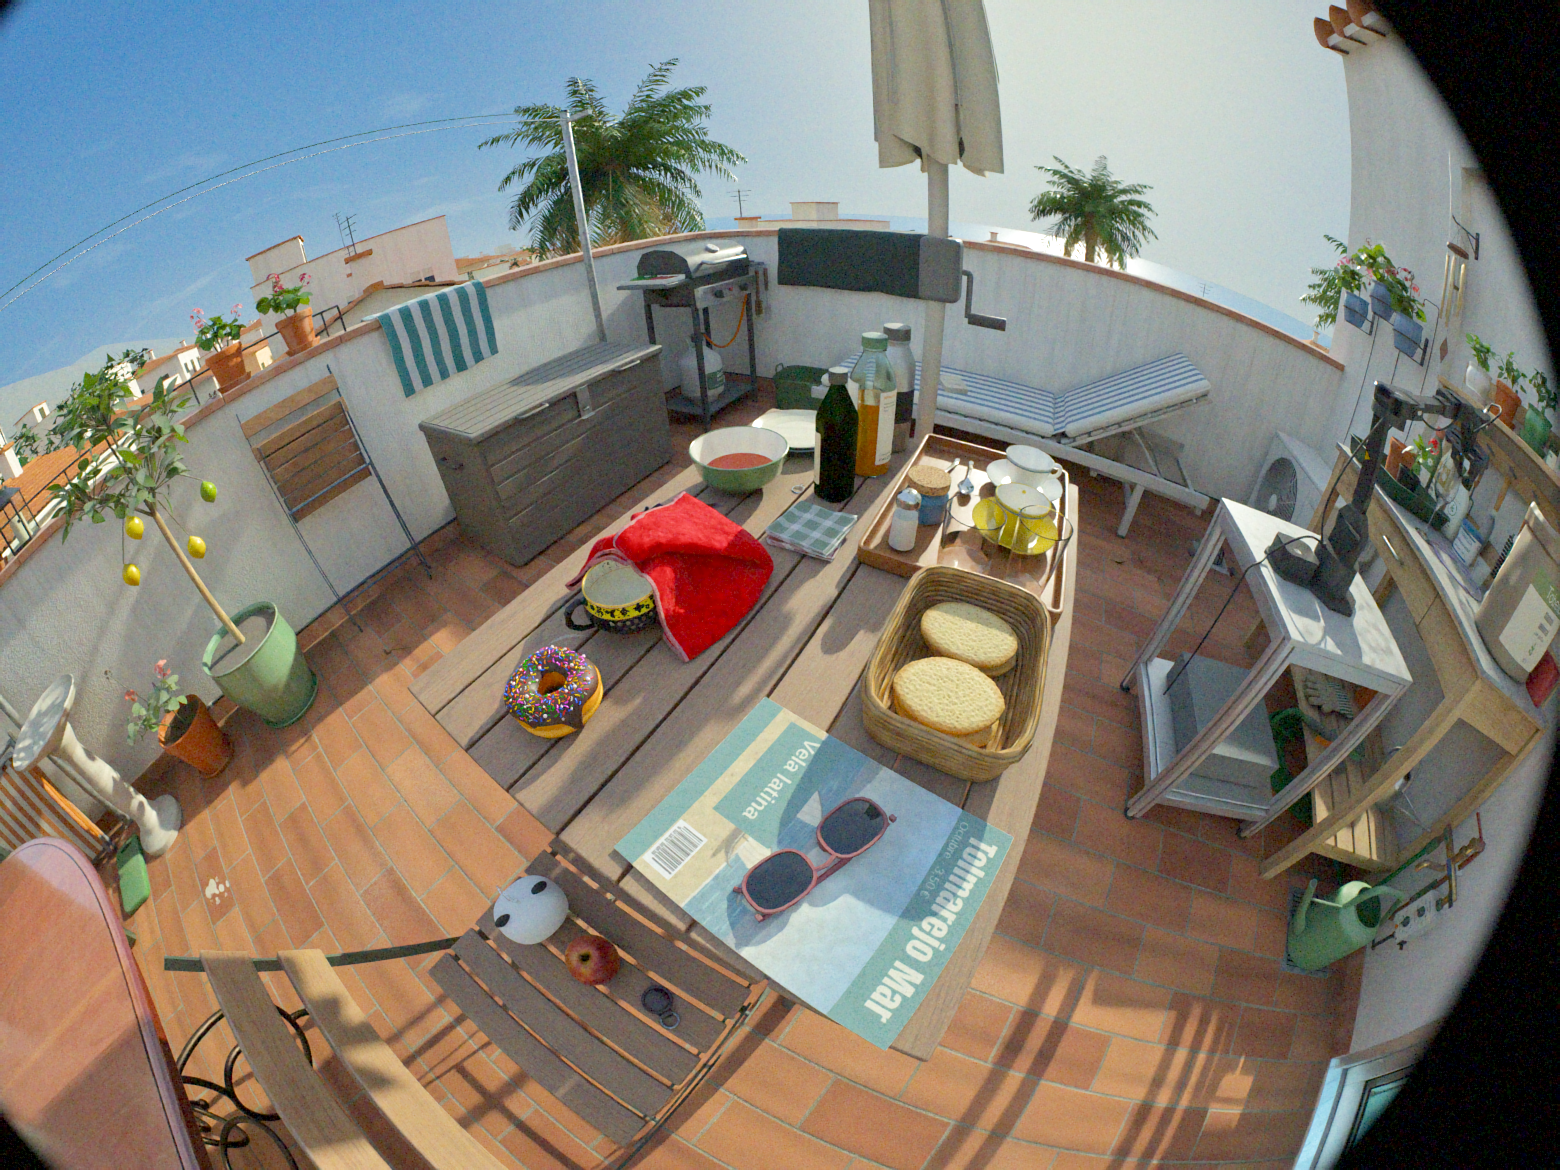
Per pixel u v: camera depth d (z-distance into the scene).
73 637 0.810
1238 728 0.697
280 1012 0.531
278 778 1.196
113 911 0.221
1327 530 0.817
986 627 0.475
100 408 0.599
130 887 0.725
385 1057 0.263
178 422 1.056
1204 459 1.613
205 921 0.755
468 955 0.509
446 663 0.578
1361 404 0.692
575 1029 0.434
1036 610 0.461
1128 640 1.264
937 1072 0.545
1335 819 0.356
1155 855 0.742
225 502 1.276
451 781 1.210
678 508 0.663
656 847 0.382
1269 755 0.606
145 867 0.822
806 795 0.405
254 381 1.227
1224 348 1.284
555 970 0.499
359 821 1.100
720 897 0.342
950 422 1.935
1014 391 1.990
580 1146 0.493
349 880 0.956
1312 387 0.983
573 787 0.438
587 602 0.552
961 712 0.403
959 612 0.497
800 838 0.374
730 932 0.318
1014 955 0.697
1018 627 0.491
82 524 0.806
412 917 0.896
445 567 2.003
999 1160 0.335
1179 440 1.676
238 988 0.221
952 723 0.396
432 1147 0.183
